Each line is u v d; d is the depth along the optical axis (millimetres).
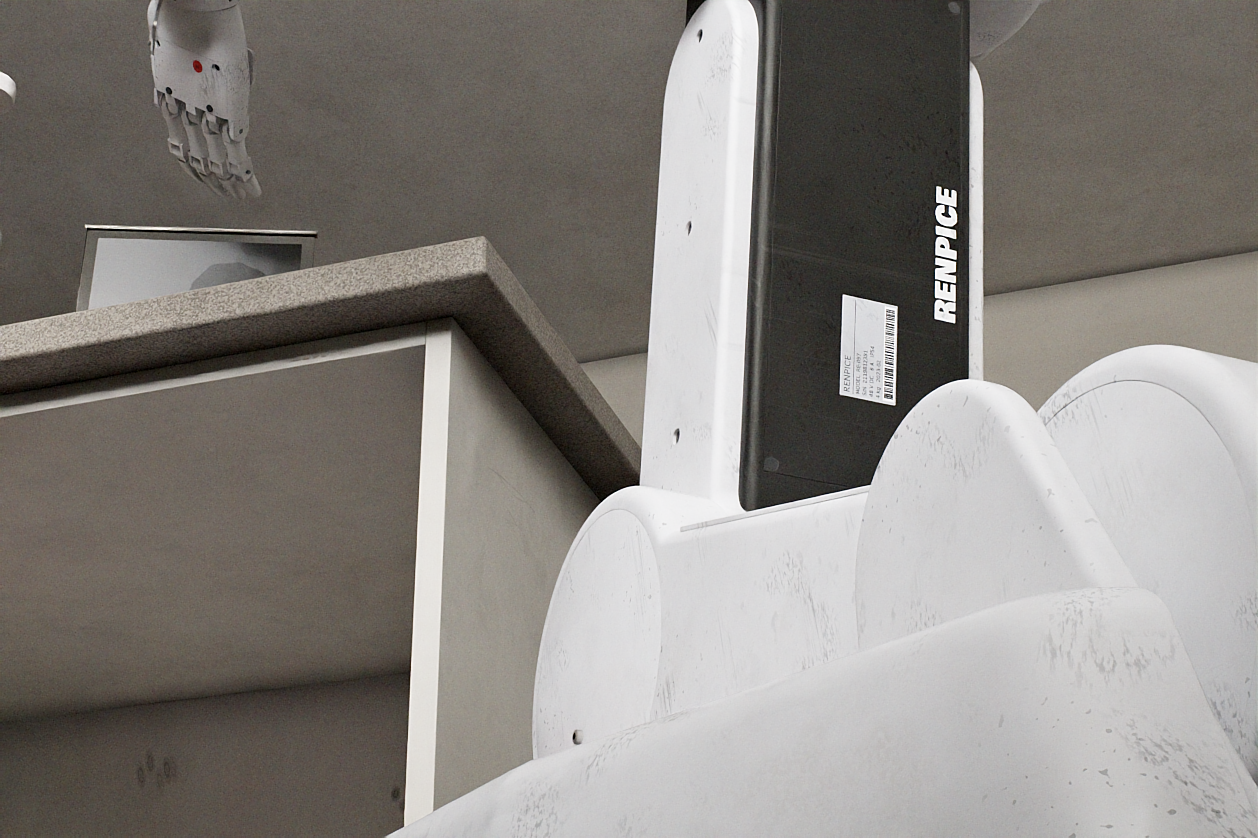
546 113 3904
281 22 3691
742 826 531
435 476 1372
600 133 3955
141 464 1585
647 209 4167
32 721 2044
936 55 1023
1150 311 4277
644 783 568
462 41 3729
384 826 1862
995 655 503
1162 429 564
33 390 1527
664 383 990
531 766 613
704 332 958
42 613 1827
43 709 2024
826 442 932
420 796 1262
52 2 3653
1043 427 587
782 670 740
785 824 521
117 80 3837
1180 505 549
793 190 969
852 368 948
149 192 4141
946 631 522
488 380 1477
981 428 598
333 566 1735
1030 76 3789
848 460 932
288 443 1553
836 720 529
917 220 988
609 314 4506
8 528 1683
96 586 1777
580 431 1570
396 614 1817
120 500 1637
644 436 1000
